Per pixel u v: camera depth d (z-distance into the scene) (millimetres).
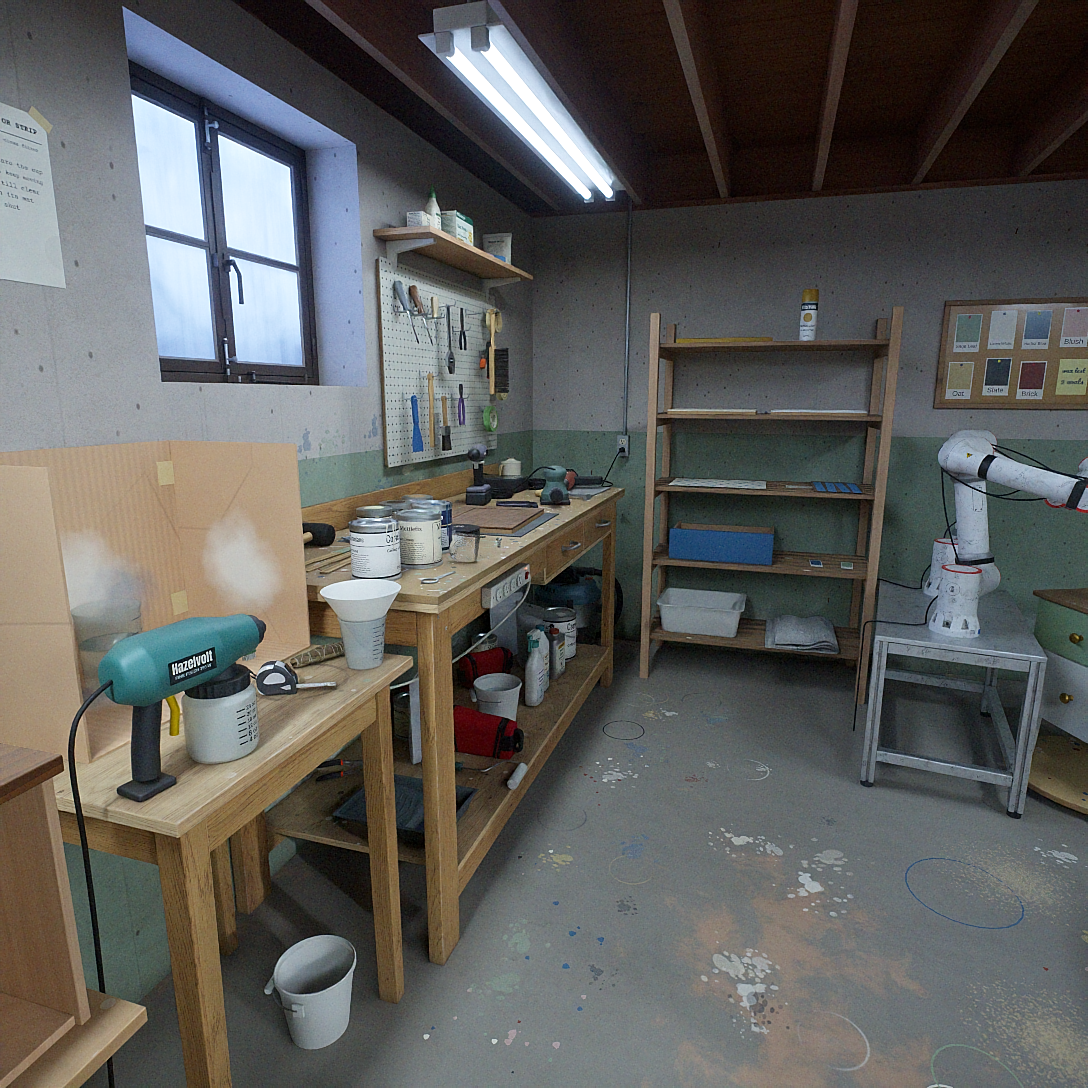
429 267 2573
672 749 2658
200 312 1817
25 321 1215
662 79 2622
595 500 2742
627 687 3224
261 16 1899
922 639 2262
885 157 3188
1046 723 2880
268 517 1441
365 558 1506
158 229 1670
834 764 2553
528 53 1932
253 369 2000
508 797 1997
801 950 1692
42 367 1248
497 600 1725
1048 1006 1536
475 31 1444
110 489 1354
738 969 1635
